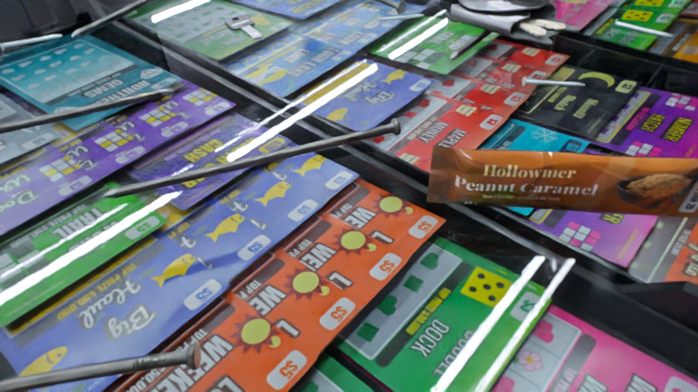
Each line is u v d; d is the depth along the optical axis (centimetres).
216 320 28.8
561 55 49.2
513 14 42.1
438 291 30.2
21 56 53.7
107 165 38.3
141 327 28.2
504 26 41.5
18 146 40.3
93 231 33.8
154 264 31.7
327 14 57.7
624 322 28.8
